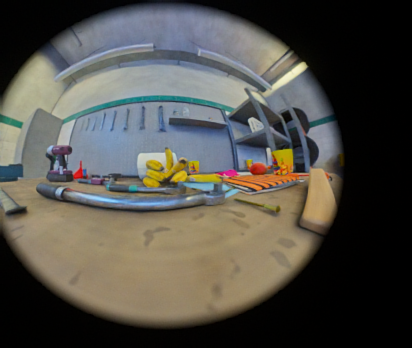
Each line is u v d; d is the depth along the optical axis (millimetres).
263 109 382
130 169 582
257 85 715
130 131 603
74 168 551
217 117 658
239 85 834
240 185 147
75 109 624
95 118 583
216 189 119
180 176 218
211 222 65
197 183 292
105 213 82
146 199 100
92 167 565
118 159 583
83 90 654
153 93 680
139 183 341
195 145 619
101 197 91
